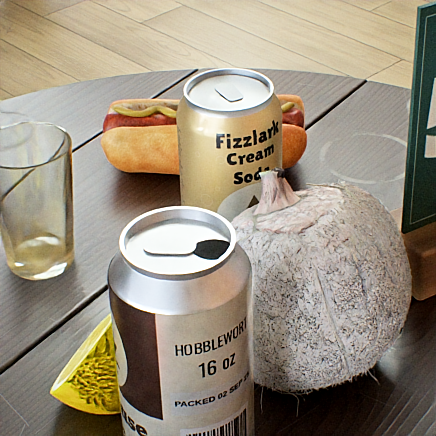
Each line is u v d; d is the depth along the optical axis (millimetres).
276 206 635
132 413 550
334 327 601
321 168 859
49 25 3539
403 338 698
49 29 3516
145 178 854
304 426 640
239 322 522
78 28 3516
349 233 609
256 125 693
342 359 611
